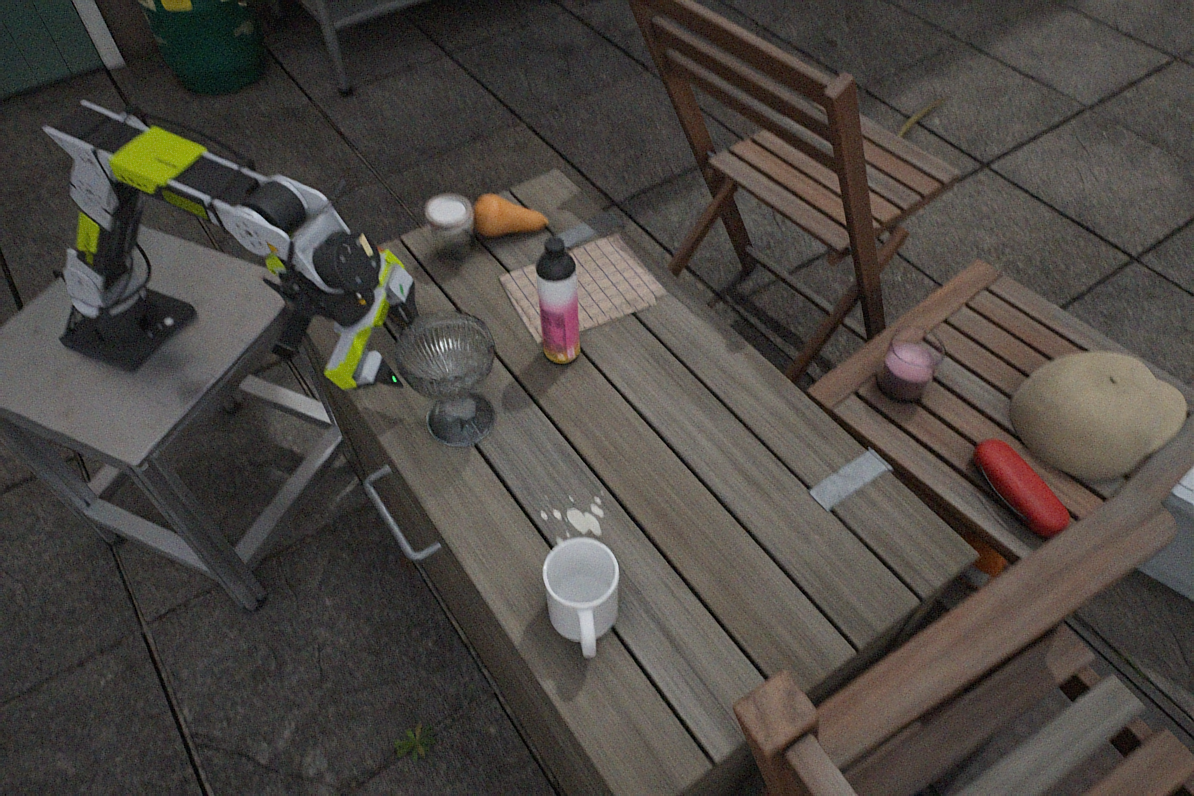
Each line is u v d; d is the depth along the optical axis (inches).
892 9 113.69
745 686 36.50
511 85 103.36
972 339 54.25
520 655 37.58
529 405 46.05
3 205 90.20
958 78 103.40
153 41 107.91
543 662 37.24
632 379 47.11
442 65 106.26
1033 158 93.52
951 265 83.21
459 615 55.20
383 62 106.84
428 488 42.85
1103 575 35.35
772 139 65.80
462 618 54.45
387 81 104.16
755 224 87.11
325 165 93.92
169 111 100.67
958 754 39.65
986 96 100.97
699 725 35.51
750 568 39.94
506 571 39.97
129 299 48.64
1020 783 38.85
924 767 39.31
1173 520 36.93
